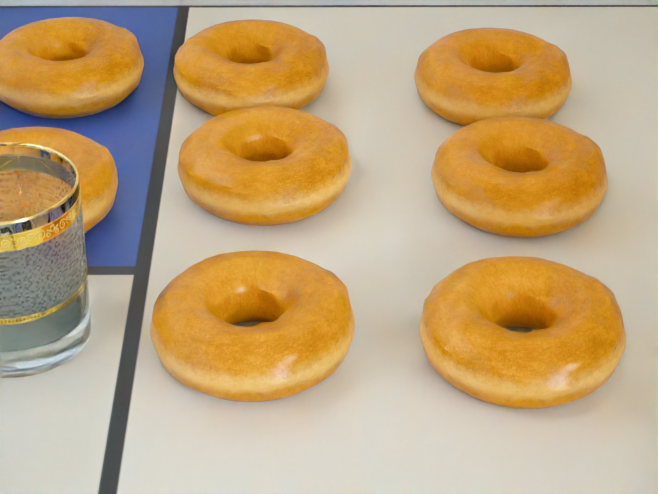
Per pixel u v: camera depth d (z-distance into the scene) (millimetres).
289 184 838
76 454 696
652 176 910
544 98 940
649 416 721
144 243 845
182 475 684
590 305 734
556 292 750
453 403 729
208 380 710
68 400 729
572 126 962
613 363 721
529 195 829
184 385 739
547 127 885
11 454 696
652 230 860
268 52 990
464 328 720
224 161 850
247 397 714
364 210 876
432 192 893
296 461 693
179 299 737
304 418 719
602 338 718
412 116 972
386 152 933
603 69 1030
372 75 1021
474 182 838
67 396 731
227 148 870
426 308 743
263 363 706
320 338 719
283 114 897
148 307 794
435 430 712
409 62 1037
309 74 957
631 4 1123
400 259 833
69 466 689
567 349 707
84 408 724
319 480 682
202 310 732
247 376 705
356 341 770
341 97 994
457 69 948
